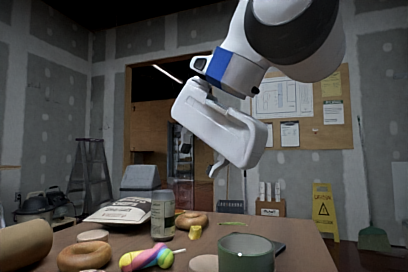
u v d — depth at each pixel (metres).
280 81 3.007
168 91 9.356
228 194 3.139
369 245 2.471
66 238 0.632
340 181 2.698
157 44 3.737
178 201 4.871
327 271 0.443
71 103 3.762
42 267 0.470
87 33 4.125
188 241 0.603
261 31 0.240
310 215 2.776
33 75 3.208
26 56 3.130
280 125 2.943
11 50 2.960
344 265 2.038
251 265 0.289
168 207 0.608
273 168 2.966
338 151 2.730
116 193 3.775
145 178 2.433
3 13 2.891
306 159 2.842
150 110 9.573
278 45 0.238
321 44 0.243
